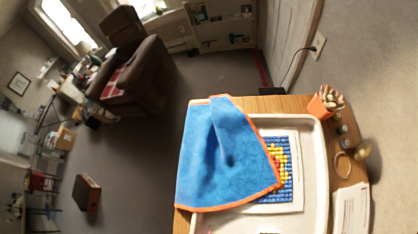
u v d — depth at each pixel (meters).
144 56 0.915
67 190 1.196
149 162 1.103
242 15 1.165
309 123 0.236
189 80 1.480
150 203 0.905
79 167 1.344
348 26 0.167
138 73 0.867
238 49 1.550
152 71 1.047
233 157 0.243
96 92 1.014
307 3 0.295
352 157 0.168
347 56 0.209
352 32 0.162
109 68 1.150
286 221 0.163
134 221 0.838
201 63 1.584
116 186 1.055
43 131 1.372
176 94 1.425
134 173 1.083
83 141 1.591
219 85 1.322
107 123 1.573
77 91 1.940
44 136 1.384
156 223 0.805
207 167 0.245
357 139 0.177
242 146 0.252
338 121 0.216
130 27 0.950
